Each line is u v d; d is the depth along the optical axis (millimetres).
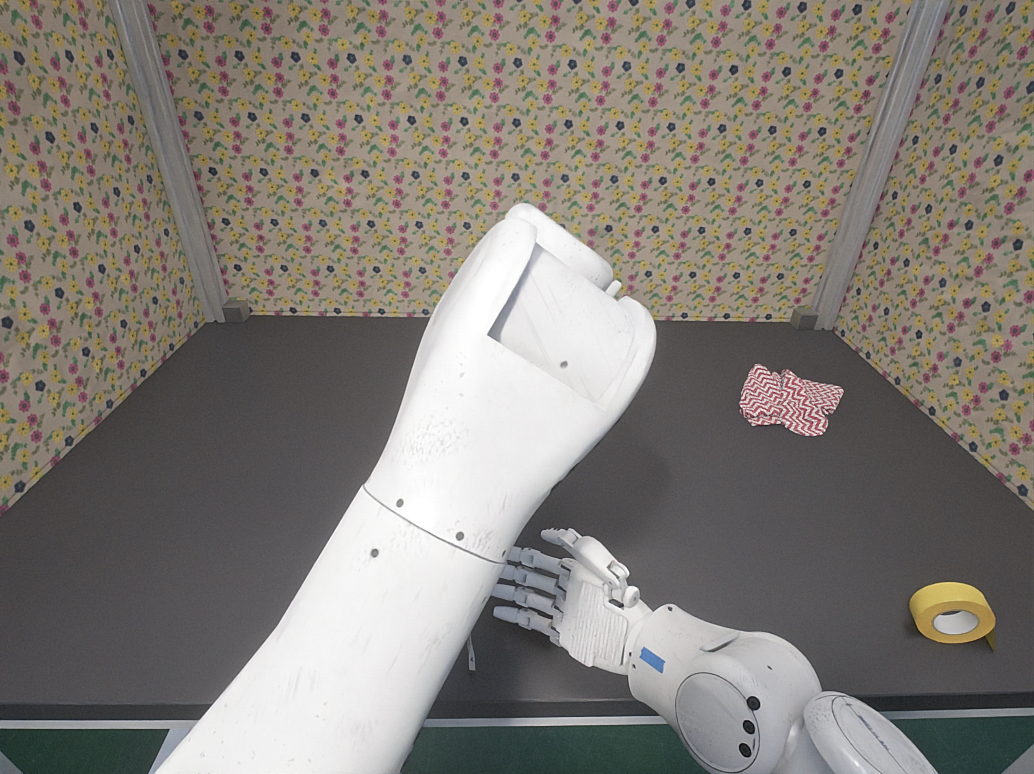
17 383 689
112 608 565
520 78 943
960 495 745
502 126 983
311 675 214
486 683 510
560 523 683
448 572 227
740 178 1042
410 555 224
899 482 765
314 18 889
